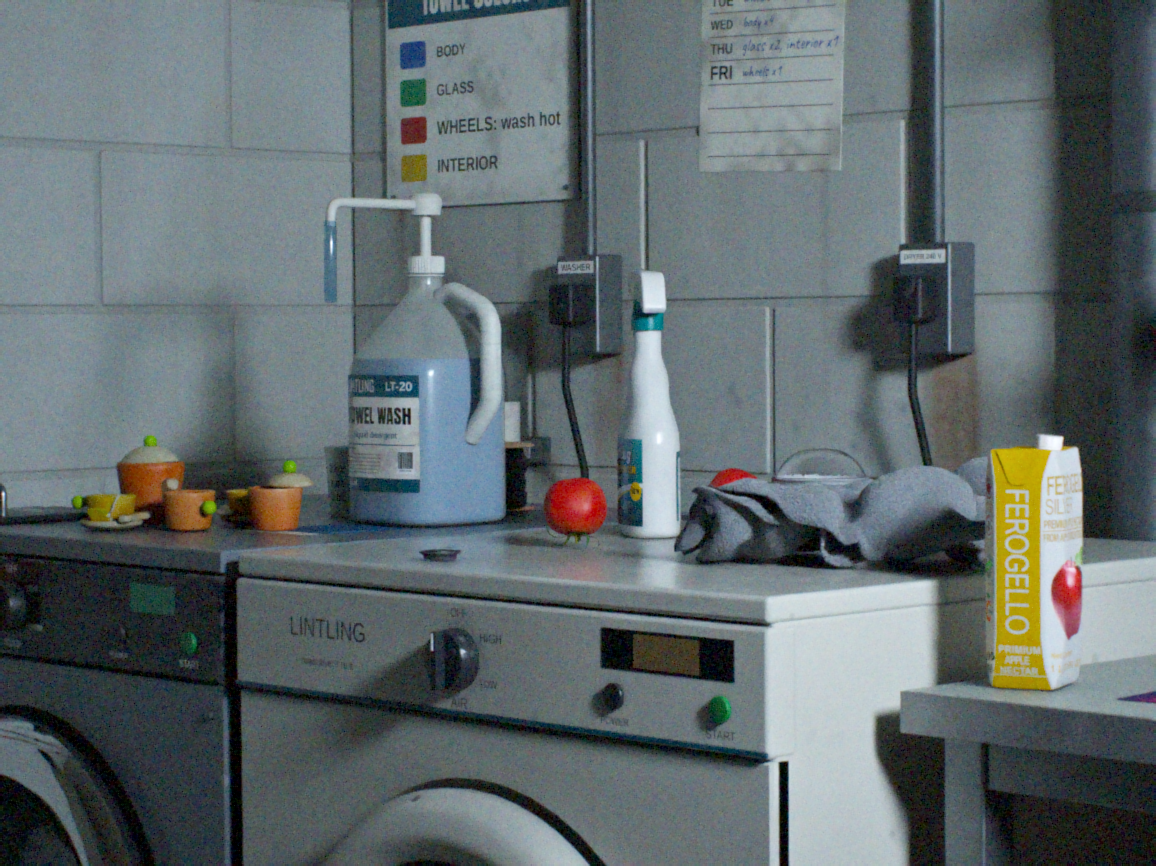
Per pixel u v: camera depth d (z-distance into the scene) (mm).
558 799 2402
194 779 2777
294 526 2992
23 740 2921
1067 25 2971
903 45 3131
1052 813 2475
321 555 2666
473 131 3635
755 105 3291
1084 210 2963
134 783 2851
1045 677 2255
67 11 3512
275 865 2687
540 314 3568
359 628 2580
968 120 3069
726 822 2261
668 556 2623
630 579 2384
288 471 3004
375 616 2563
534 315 3577
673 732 2295
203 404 3665
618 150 3458
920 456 3132
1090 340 2962
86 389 3541
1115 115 2805
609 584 2349
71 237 3522
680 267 3388
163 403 3621
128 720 2855
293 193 3759
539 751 2417
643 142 3433
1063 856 2487
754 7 3288
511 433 3547
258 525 2986
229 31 3686
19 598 2972
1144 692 2247
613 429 3479
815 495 2462
